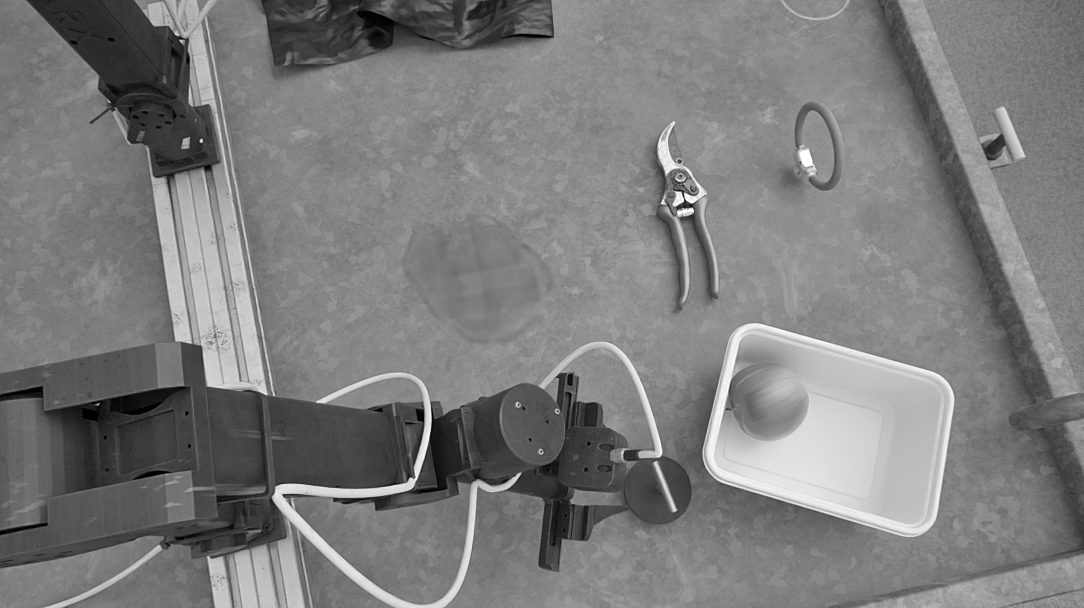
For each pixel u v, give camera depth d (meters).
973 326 0.836
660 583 0.766
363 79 0.916
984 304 0.842
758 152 0.891
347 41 0.924
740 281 0.849
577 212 0.871
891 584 0.765
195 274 0.809
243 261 0.814
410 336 0.833
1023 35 1.760
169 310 0.840
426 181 0.881
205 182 0.838
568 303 0.843
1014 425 0.778
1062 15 1.774
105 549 0.774
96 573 0.768
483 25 0.930
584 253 0.858
